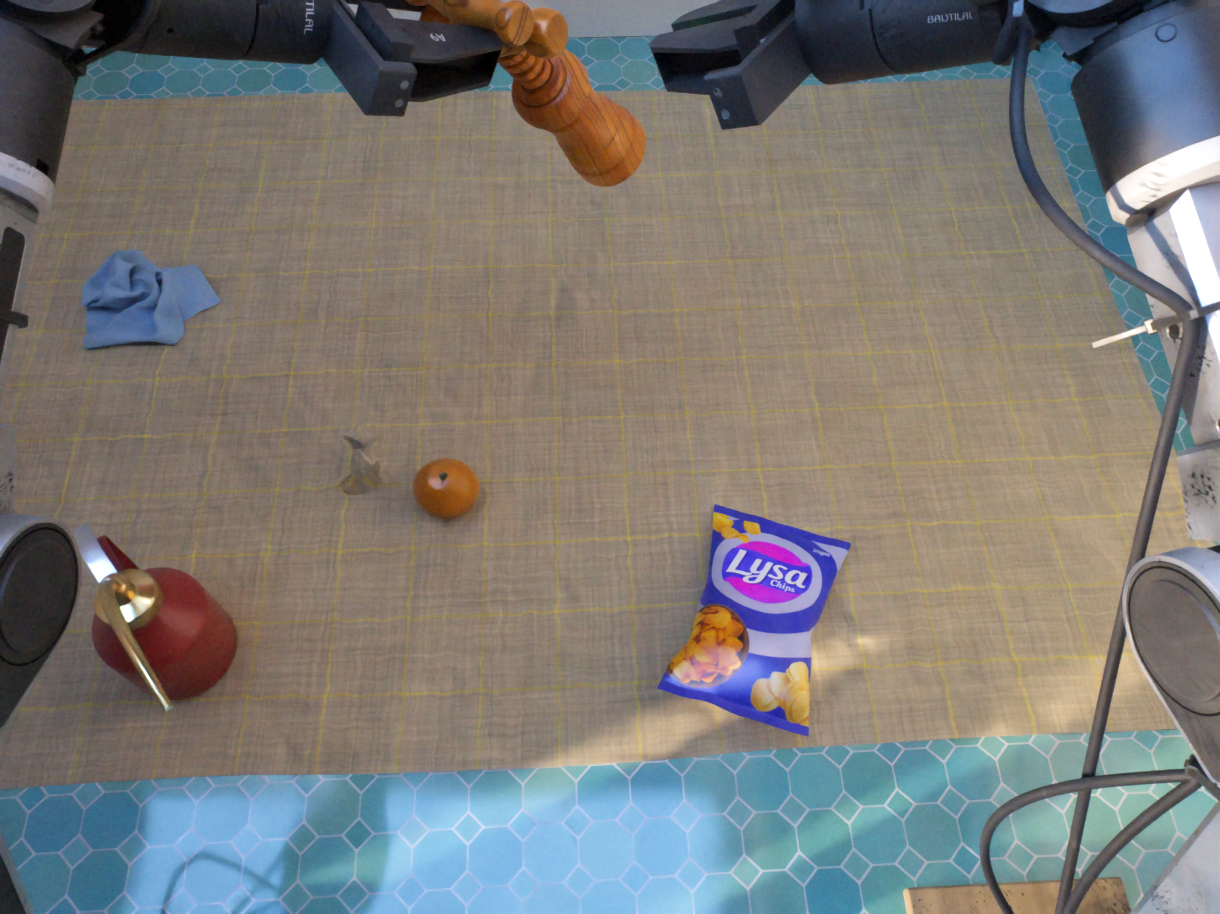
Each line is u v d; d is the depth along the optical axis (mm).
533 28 521
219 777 700
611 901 663
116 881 666
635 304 920
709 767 708
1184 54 341
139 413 852
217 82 1067
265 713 723
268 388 867
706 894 666
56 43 397
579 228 967
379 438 843
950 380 881
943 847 683
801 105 1060
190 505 808
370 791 697
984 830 497
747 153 1022
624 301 922
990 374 885
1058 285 938
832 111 1056
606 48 1105
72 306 909
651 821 689
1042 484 828
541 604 768
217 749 709
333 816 688
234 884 666
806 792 700
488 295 923
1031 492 824
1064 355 896
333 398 862
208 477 821
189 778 700
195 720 719
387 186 992
